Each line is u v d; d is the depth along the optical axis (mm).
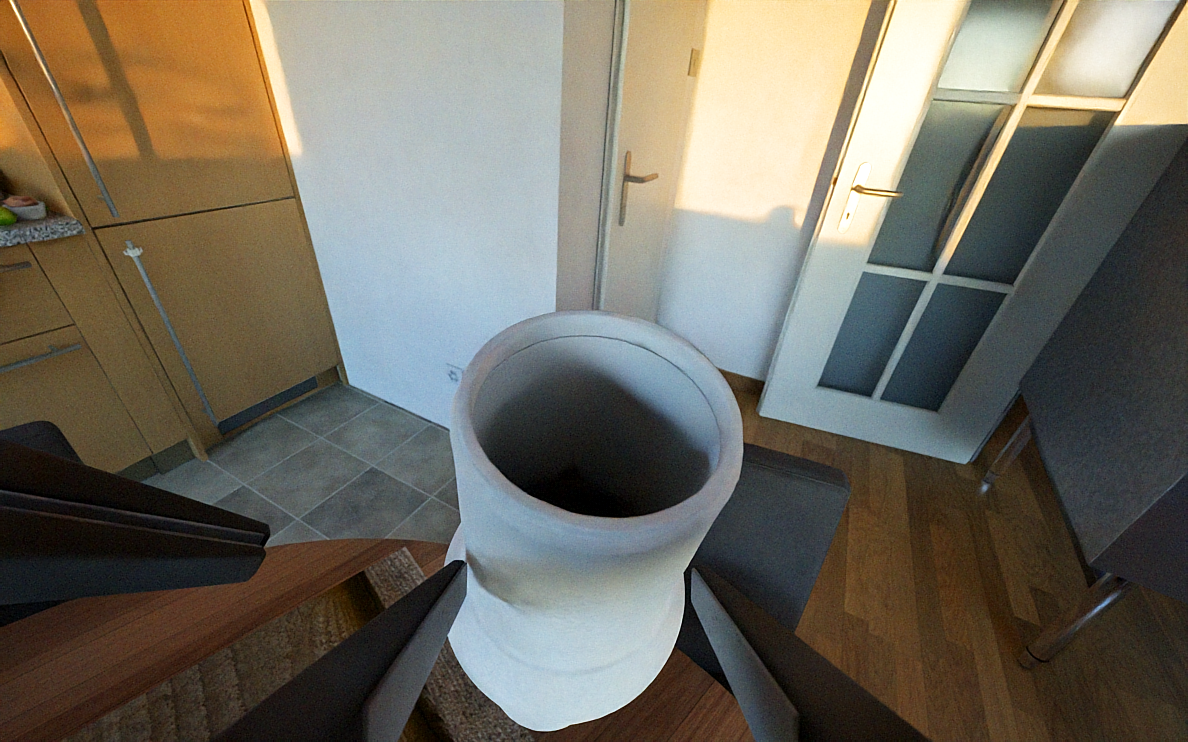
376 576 556
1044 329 1628
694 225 2114
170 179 1392
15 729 413
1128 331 1214
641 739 434
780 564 662
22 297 1201
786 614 688
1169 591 981
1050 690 1211
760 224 1978
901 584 1456
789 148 1804
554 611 135
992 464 1849
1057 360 1515
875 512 1708
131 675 454
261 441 1837
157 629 492
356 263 1768
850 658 1251
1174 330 1054
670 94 1614
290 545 588
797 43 1649
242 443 1821
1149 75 1257
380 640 103
